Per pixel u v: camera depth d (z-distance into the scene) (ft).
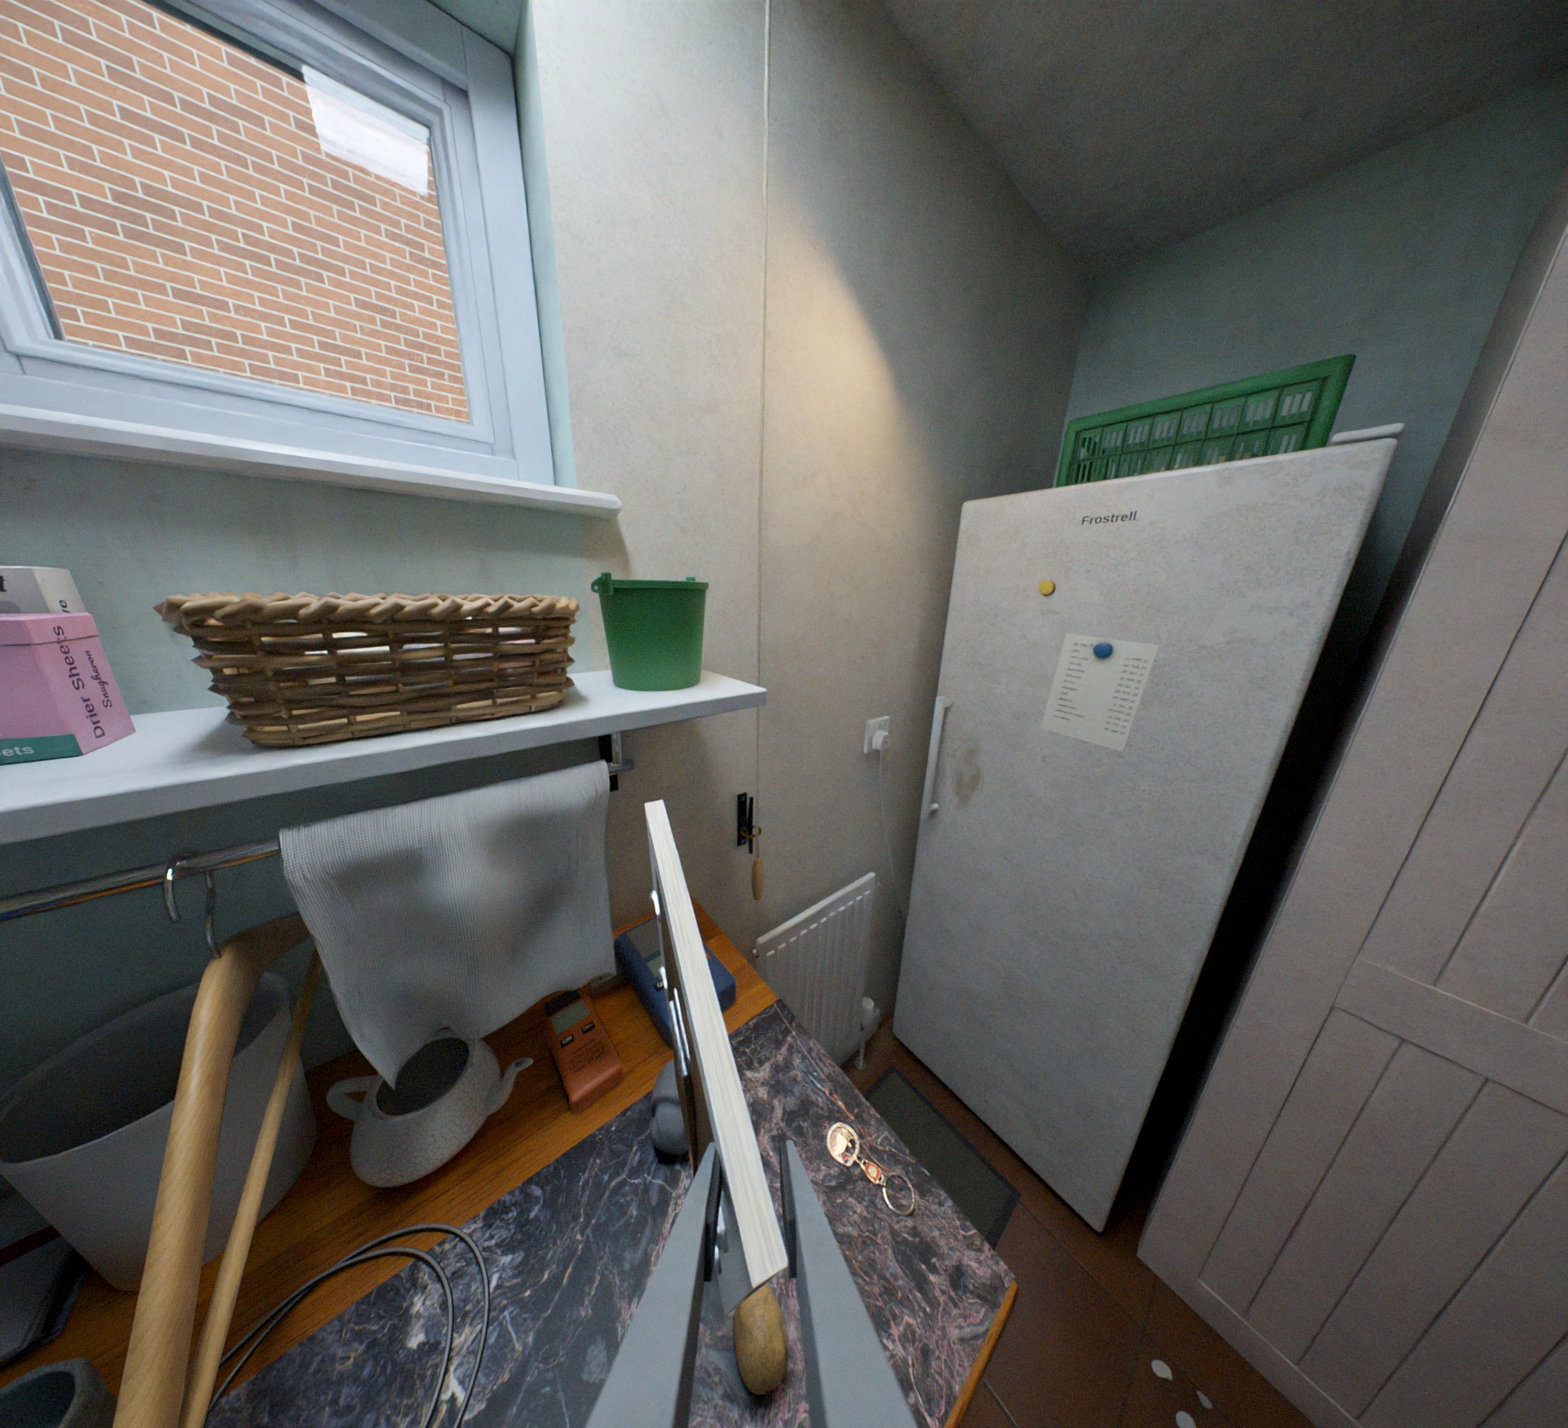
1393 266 2.885
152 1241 0.695
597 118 1.620
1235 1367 2.814
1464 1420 2.178
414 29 1.511
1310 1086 2.432
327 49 1.450
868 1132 1.576
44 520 1.124
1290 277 3.215
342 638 1.023
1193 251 3.574
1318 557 2.017
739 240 2.038
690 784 2.583
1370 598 3.146
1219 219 3.392
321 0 1.400
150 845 1.357
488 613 1.179
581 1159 1.484
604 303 1.766
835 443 2.668
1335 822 2.214
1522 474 1.713
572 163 1.605
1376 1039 2.221
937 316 2.960
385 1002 1.162
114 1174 1.067
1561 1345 1.932
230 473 1.280
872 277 2.554
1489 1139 2.002
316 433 1.584
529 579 1.827
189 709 1.343
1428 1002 2.072
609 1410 0.196
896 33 2.291
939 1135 3.965
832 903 3.463
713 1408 1.039
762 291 1.989
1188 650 2.415
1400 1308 2.291
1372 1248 2.339
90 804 0.808
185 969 1.466
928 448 3.218
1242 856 2.381
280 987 1.445
